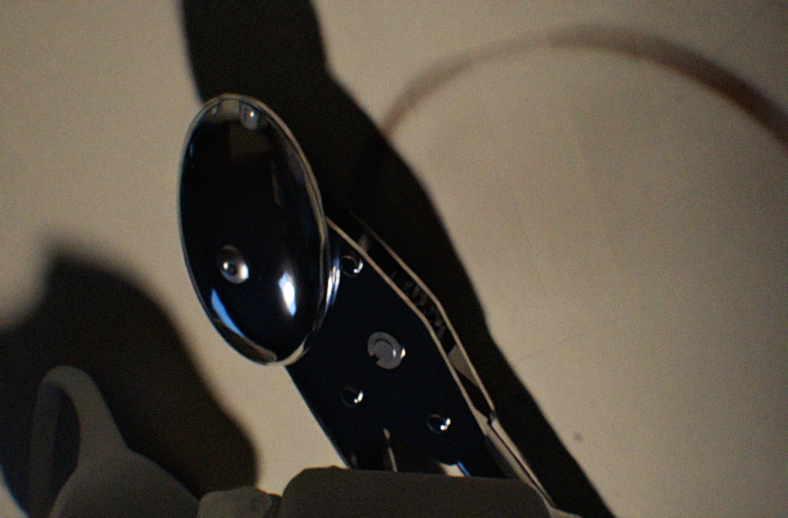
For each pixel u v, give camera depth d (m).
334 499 0.103
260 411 0.355
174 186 0.332
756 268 0.262
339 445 0.329
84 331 0.376
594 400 0.297
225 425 0.365
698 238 0.265
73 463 0.409
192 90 0.314
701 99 0.251
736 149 0.252
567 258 0.283
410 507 0.102
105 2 0.315
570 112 0.266
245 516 0.198
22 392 0.405
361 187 0.301
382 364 0.296
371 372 0.300
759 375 0.273
